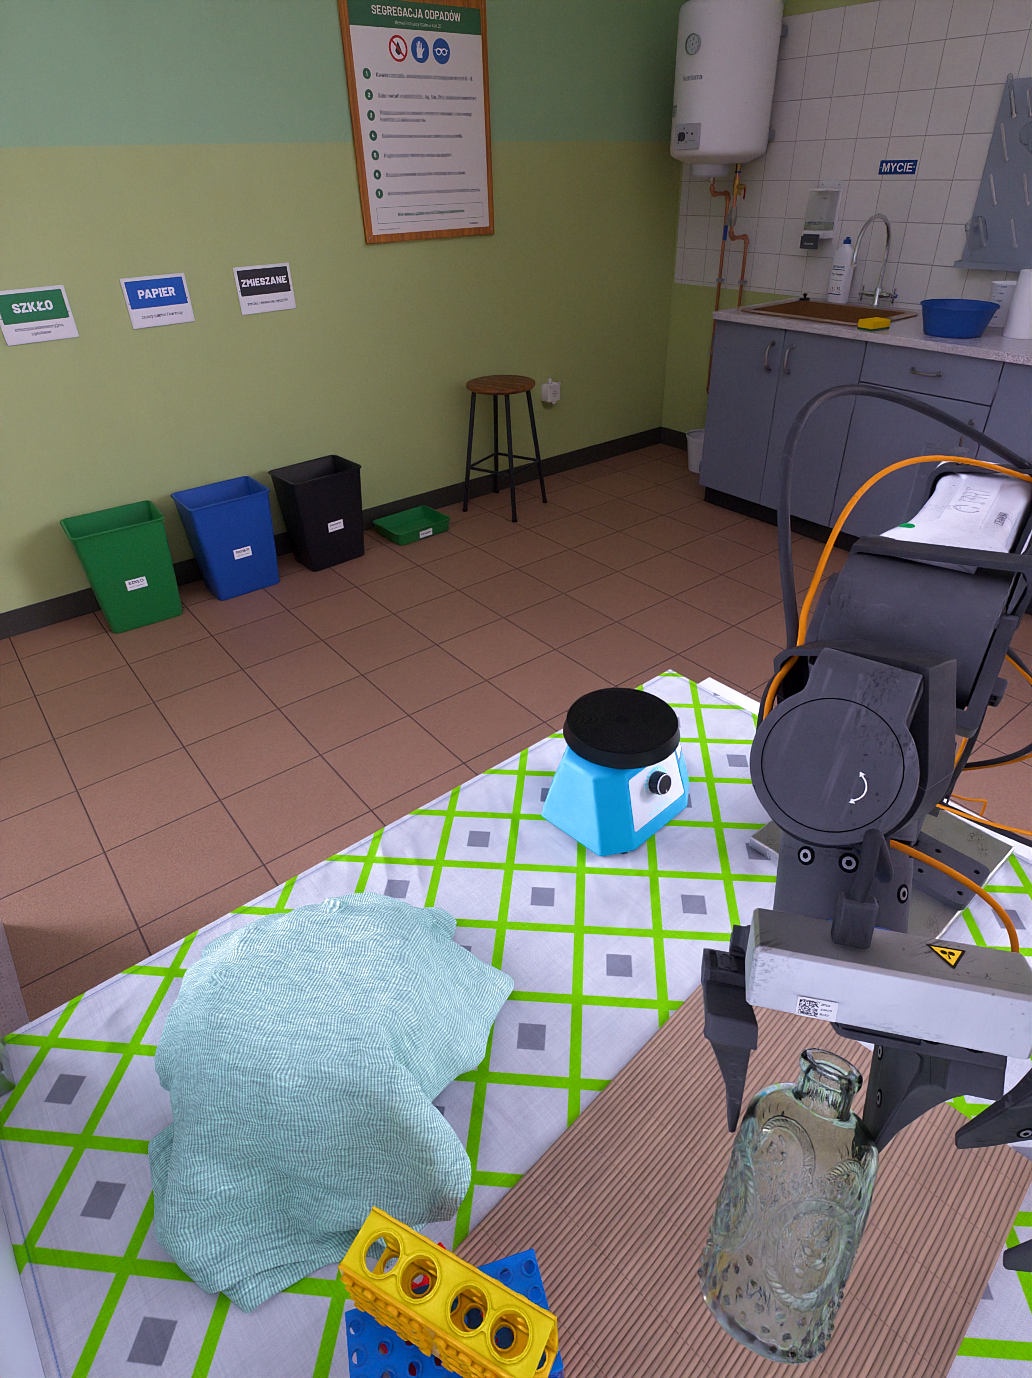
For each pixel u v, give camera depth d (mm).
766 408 3273
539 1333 382
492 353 3630
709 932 751
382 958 574
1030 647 2603
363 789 2086
